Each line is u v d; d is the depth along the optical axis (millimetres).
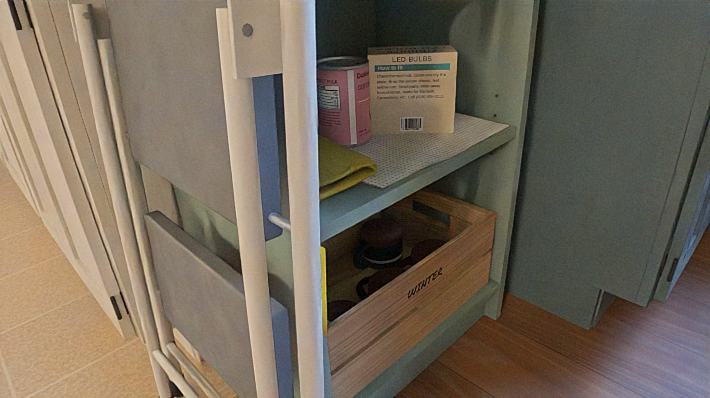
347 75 604
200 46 355
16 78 681
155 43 415
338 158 566
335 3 765
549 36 714
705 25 562
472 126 710
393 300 637
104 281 687
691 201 671
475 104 752
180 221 719
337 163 555
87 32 488
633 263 745
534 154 808
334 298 823
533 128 791
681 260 741
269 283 543
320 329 375
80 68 555
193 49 365
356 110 630
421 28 774
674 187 659
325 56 785
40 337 902
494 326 879
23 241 1243
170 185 688
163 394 710
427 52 637
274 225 375
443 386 761
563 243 828
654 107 641
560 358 798
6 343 888
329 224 478
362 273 884
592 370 770
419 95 663
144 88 464
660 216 688
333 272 891
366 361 637
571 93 722
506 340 845
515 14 649
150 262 654
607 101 686
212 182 408
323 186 528
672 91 617
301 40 276
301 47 278
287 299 523
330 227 480
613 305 909
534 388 746
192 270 512
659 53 612
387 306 631
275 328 413
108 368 825
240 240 336
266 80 328
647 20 608
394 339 673
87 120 579
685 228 690
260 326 365
